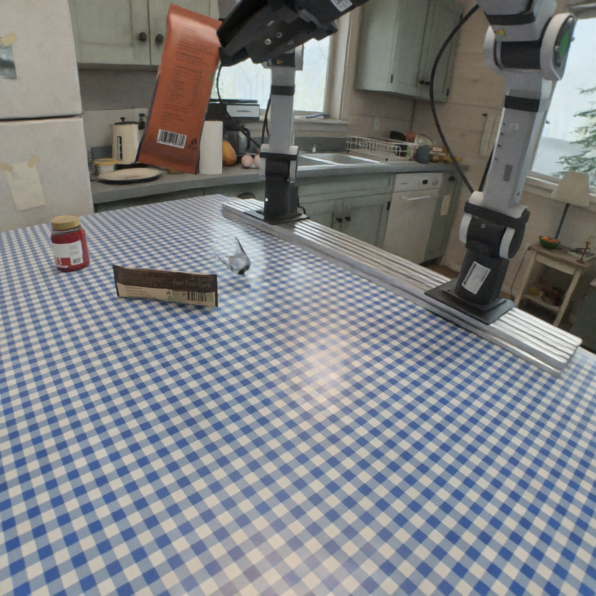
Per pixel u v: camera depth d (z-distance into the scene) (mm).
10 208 1011
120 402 436
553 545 307
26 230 941
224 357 528
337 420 440
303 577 283
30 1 823
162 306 634
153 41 1388
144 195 1397
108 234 927
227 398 459
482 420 450
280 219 979
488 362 558
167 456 377
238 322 608
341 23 2312
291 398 467
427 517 335
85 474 346
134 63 1387
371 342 584
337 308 668
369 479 371
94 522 304
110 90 1633
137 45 1359
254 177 1682
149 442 390
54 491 324
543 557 297
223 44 345
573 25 393
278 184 949
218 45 405
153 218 1054
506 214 553
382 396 480
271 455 390
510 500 350
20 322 562
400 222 2627
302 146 2514
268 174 943
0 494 312
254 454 390
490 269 600
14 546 275
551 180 2521
